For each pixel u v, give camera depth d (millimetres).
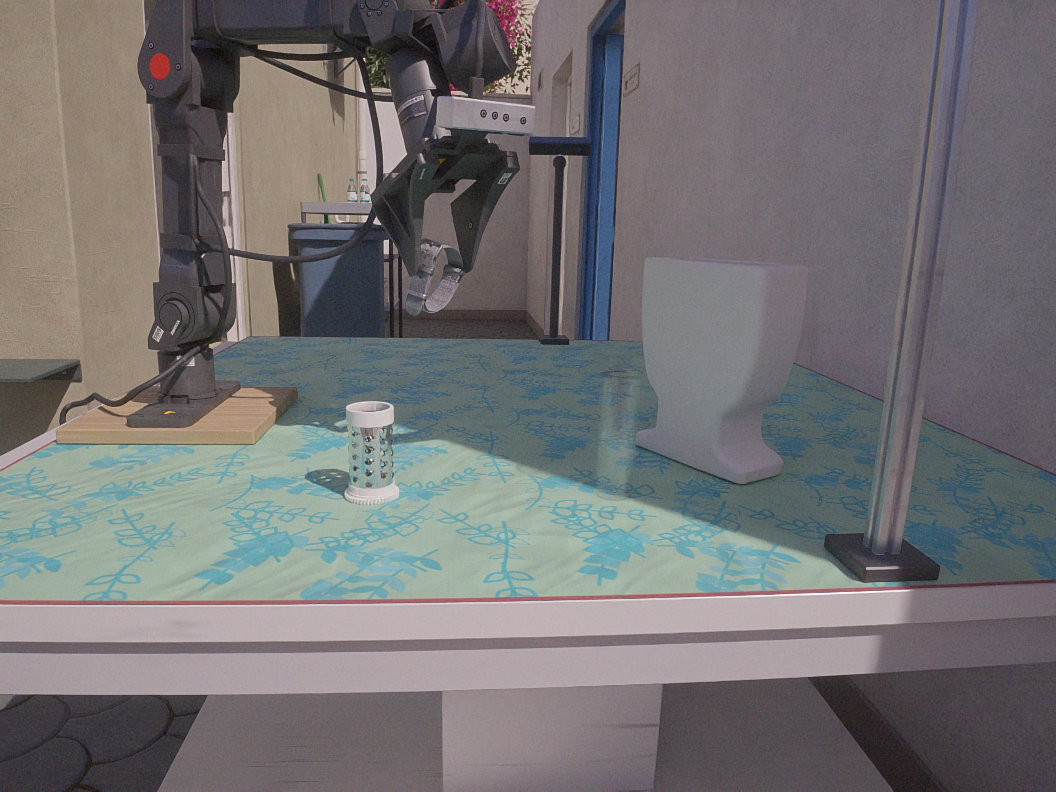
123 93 1927
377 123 741
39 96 1595
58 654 460
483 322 7244
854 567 511
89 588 462
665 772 961
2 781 1187
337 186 5723
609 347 1480
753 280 649
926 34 1164
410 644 480
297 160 4207
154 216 2159
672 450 758
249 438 771
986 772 1022
